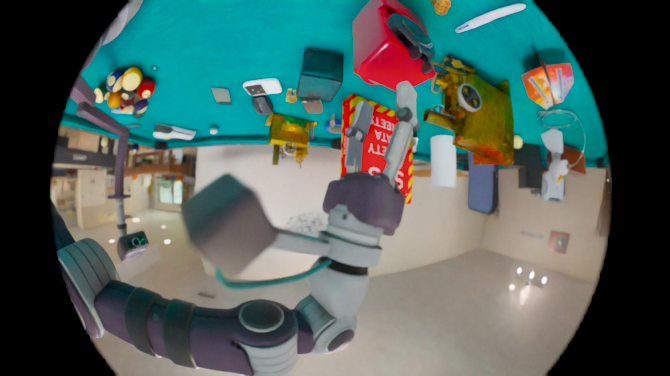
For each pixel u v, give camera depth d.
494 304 0.930
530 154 0.310
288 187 1.826
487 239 2.593
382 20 0.091
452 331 0.846
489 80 0.169
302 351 0.069
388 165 0.095
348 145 0.133
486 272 1.655
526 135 0.274
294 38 0.181
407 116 0.087
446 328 0.912
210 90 0.292
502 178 2.266
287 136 0.552
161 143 0.618
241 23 0.123
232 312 0.065
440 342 0.772
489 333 0.599
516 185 1.888
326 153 1.888
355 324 0.089
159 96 0.220
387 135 0.431
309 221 1.849
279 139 0.536
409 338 0.924
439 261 2.418
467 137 0.204
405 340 0.911
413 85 0.152
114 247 0.978
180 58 0.141
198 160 1.563
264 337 0.054
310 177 1.870
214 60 0.190
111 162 0.670
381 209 0.081
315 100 0.371
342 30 0.165
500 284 1.220
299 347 0.069
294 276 0.070
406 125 0.091
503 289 1.091
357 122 0.133
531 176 0.316
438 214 2.316
